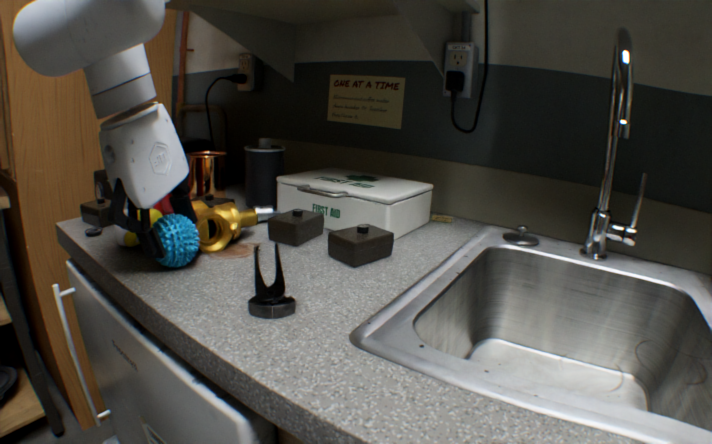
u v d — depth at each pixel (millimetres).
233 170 1174
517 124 699
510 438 236
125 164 369
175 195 486
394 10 741
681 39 485
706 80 477
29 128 843
